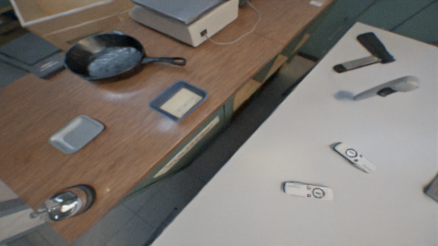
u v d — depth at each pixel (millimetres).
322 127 421
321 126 422
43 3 746
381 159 386
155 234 728
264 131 418
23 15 549
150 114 352
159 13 347
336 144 391
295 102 453
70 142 323
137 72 387
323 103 451
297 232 327
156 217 1010
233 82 385
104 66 404
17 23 1616
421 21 847
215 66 406
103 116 351
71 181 296
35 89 383
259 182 367
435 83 475
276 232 328
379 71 495
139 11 399
